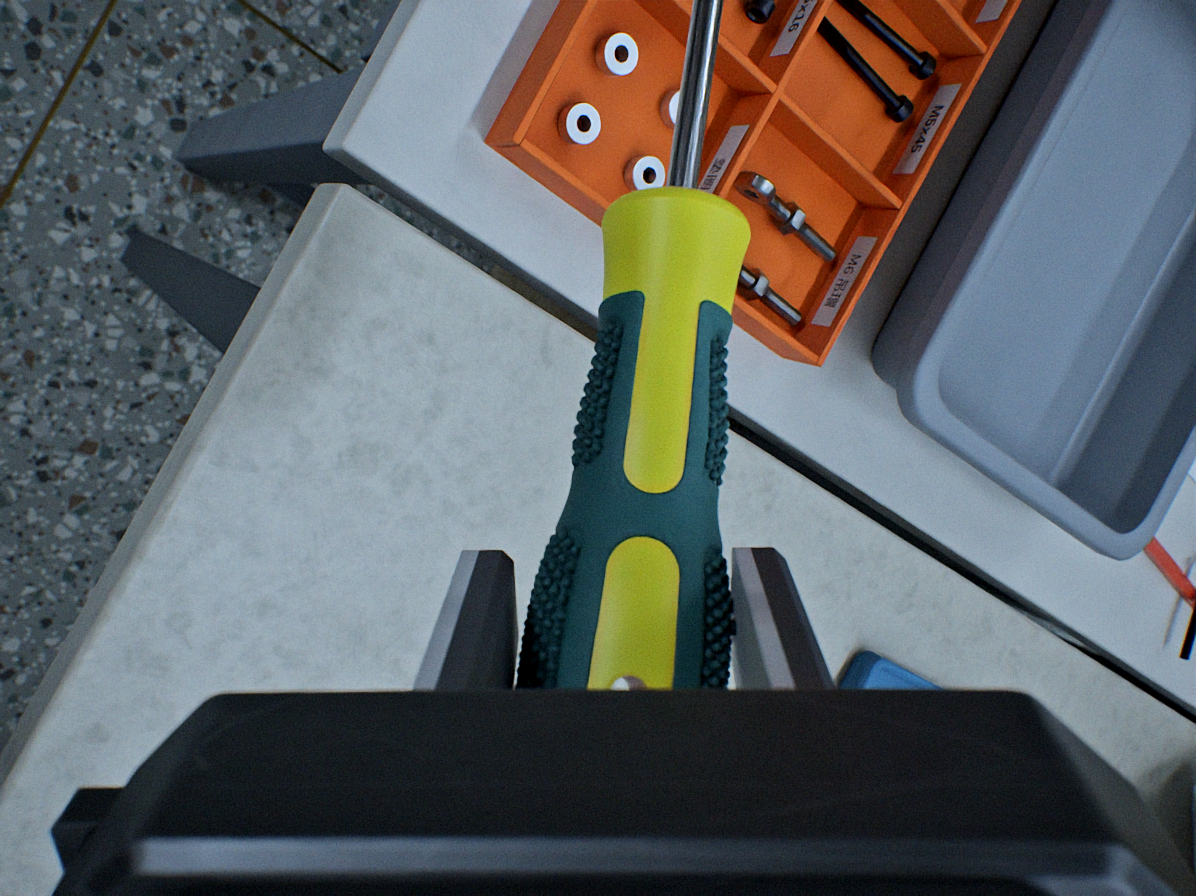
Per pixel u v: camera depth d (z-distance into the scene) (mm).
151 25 922
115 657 271
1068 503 402
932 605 417
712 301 178
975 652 437
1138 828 102
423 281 286
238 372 269
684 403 172
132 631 271
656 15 314
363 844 94
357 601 299
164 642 276
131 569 268
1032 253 419
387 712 110
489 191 310
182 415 1011
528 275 328
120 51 916
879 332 394
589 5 288
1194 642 550
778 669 135
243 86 968
